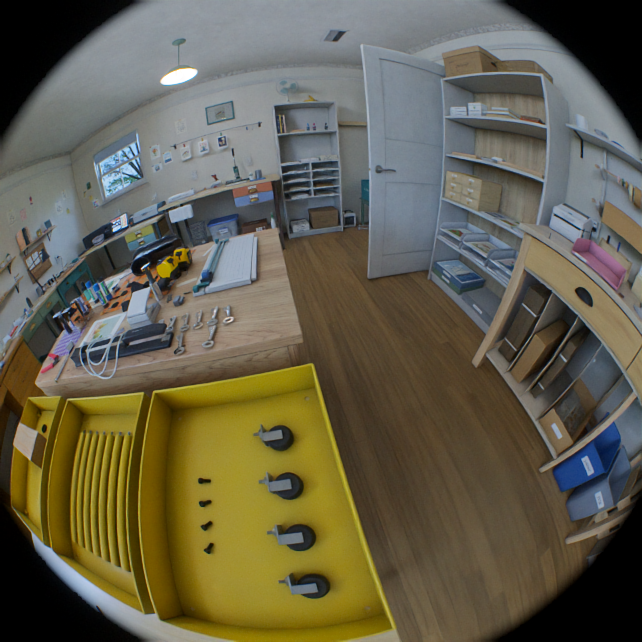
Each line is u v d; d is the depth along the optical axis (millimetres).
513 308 1128
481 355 1143
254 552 193
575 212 530
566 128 352
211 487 269
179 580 125
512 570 252
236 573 161
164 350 400
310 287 2005
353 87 1978
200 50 801
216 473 289
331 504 253
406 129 1242
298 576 166
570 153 457
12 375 454
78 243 1952
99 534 124
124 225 2039
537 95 391
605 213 354
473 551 446
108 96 726
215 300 520
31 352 730
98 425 324
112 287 691
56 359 370
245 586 144
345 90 2002
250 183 2082
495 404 994
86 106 591
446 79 803
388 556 540
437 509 665
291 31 835
